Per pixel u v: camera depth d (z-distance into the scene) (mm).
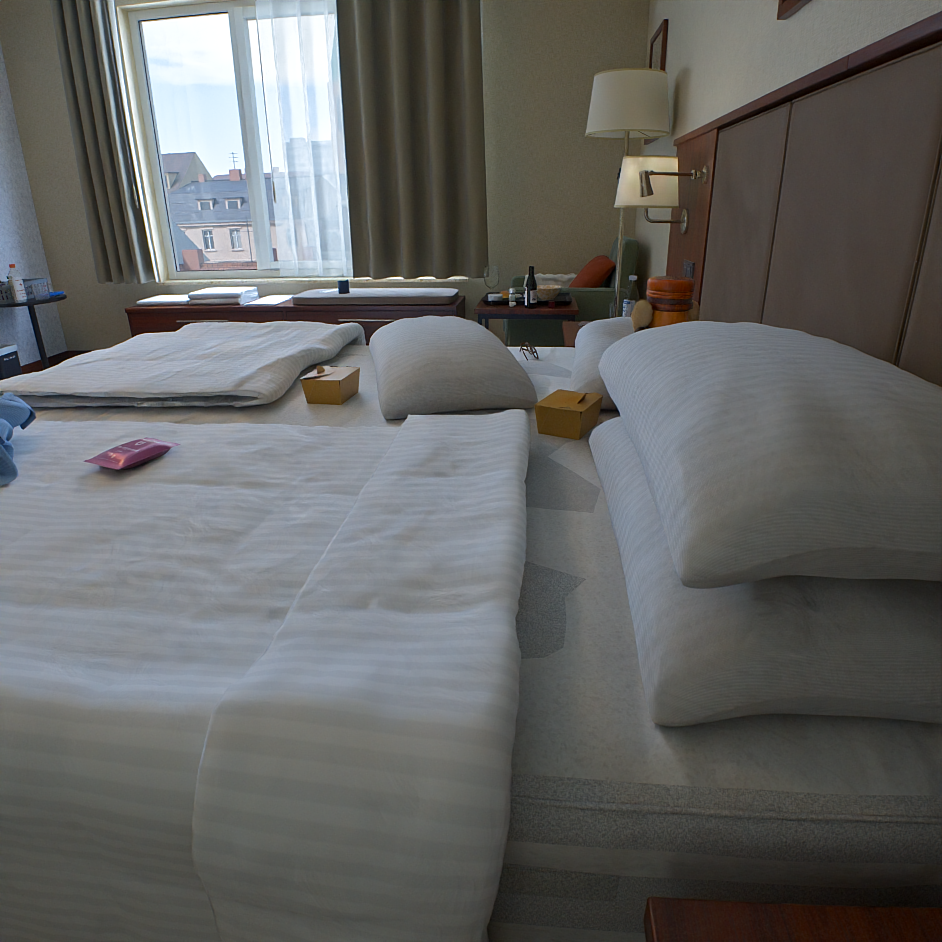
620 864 520
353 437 1230
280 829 456
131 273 4007
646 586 640
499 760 471
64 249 4353
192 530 875
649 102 2605
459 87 3489
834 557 490
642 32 3495
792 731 557
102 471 1086
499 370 1426
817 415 544
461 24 3282
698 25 2310
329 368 1592
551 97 3682
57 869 566
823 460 500
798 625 542
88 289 4455
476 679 536
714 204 1876
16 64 3881
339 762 468
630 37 3511
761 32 1618
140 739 514
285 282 4266
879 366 660
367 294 3884
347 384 1533
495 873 457
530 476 1103
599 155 3781
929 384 630
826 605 554
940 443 505
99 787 507
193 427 1299
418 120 3574
